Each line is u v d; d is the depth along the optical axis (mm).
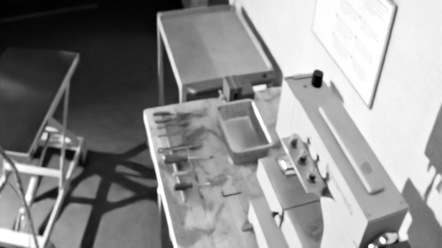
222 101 1795
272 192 1199
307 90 1100
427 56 1121
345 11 1471
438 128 1112
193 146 1587
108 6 4118
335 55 1574
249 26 2421
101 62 3483
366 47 1380
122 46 3656
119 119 3034
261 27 2255
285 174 1231
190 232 1350
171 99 3216
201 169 1533
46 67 2280
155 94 3245
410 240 1276
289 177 1225
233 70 2092
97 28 3835
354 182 888
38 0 4159
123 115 3064
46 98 2106
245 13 2456
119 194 2583
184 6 3944
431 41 1098
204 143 1622
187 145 1585
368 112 1432
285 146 1047
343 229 914
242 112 1714
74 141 2569
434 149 1136
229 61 2141
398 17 1218
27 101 2081
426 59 1127
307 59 1812
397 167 1309
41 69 2266
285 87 1123
